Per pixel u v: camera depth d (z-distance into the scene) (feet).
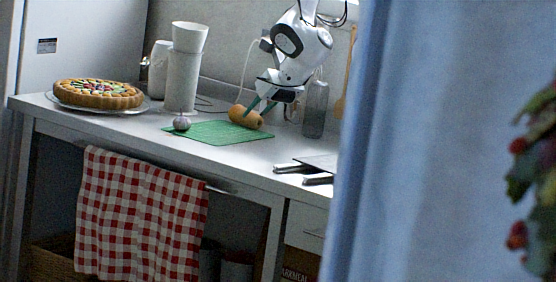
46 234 16.816
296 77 15.166
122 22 16.983
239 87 16.725
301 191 13.708
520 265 4.020
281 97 15.298
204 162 14.299
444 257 4.154
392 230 4.258
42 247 16.388
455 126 4.097
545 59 3.928
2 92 15.771
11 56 15.720
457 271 4.133
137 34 17.239
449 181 4.122
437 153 4.135
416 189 4.185
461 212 4.110
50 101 15.682
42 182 16.561
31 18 15.820
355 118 4.154
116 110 15.698
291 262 15.653
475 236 4.091
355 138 4.160
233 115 15.792
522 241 3.750
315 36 14.922
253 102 15.535
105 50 16.868
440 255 4.161
